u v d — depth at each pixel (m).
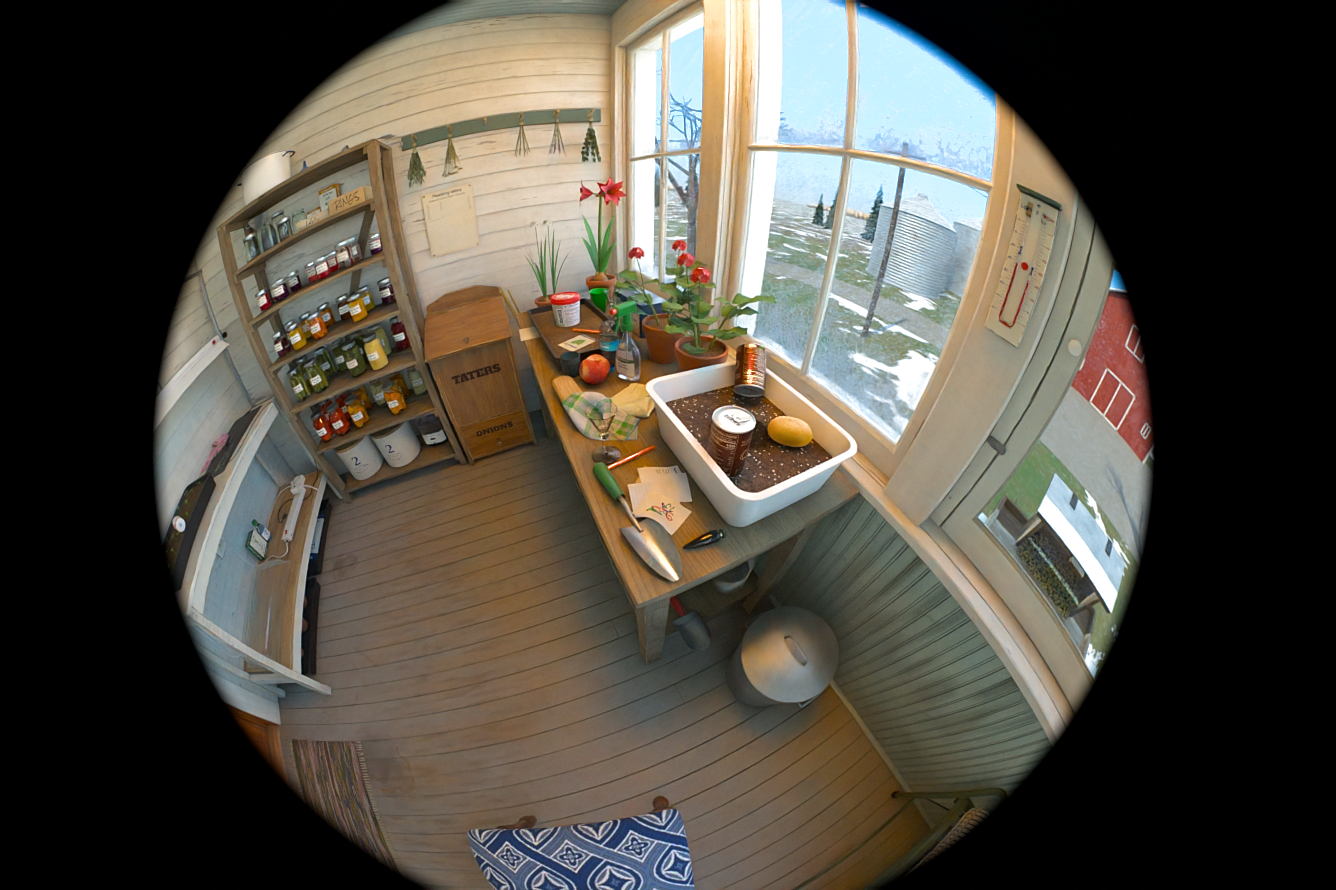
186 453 0.524
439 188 1.095
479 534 1.479
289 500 1.203
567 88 0.982
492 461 1.832
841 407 0.808
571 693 1.000
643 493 0.701
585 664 1.085
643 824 0.425
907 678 0.661
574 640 1.152
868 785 0.655
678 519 0.667
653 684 1.038
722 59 0.519
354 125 0.629
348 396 1.318
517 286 1.623
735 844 0.571
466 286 1.488
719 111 0.656
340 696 0.784
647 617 0.712
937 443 0.526
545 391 0.990
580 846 0.365
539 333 1.262
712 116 0.688
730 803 0.697
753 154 0.726
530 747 0.833
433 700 0.897
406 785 0.604
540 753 0.821
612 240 1.667
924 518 0.588
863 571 0.797
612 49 0.862
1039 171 0.144
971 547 0.524
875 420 0.735
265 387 1.111
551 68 0.870
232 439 0.769
